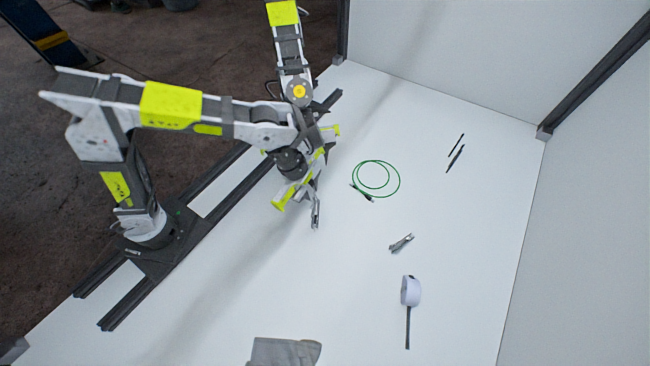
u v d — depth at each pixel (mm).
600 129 616
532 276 571
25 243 1503
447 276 637
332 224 721
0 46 2824
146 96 349
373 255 669
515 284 618
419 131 928
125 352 554
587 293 412
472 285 624
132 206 491
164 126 358
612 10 641
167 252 628
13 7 2064
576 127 736
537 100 879
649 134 461
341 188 790
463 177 809
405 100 1029
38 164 1848
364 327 575
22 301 1322
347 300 608
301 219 731
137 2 3419
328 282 632
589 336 371
